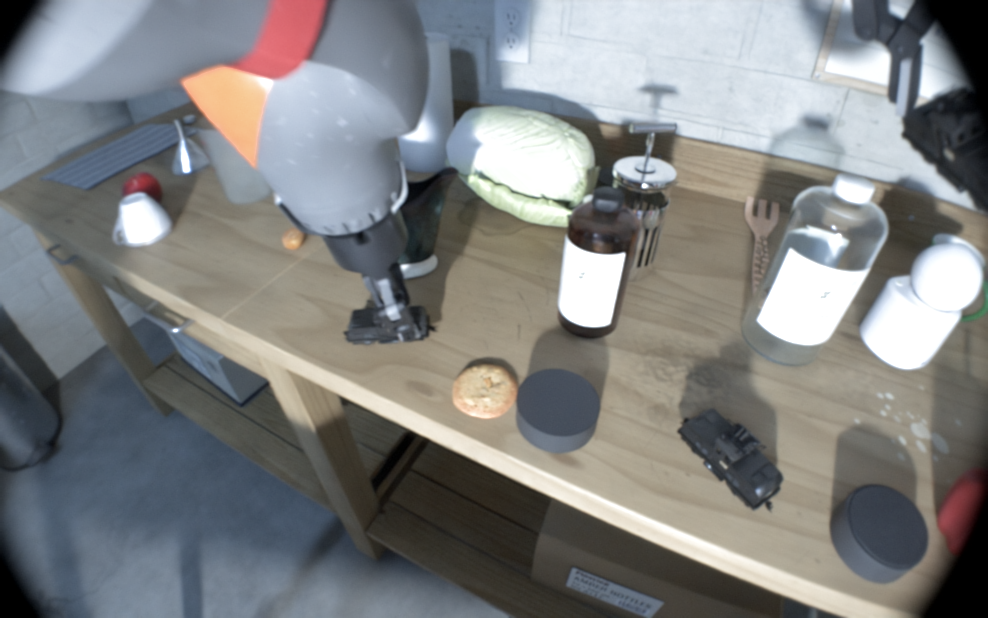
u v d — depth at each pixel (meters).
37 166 1.396
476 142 0.713
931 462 0.401
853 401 0.465
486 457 0.455
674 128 0.518
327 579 1.147
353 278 0.650
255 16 0.174
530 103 0.895
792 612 1.034
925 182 0.635
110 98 0.169
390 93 0.265
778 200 0.756
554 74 0.839
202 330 0.777
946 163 0.203
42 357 1.586
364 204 0.358
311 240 0.728
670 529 0.379
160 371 1.449
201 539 1.219
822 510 0.379
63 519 1.237
